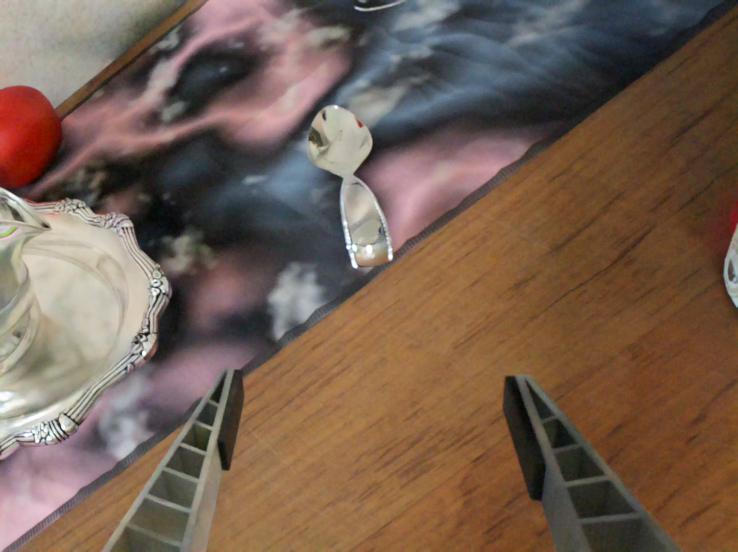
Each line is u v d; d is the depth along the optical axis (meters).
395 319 0.255
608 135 0.254
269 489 0.244
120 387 0.299
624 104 0.258
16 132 0.371
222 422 0.167
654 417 0.200
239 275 0.301
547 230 0.246
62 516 0.279
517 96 0.282
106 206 0.370
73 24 0.439
